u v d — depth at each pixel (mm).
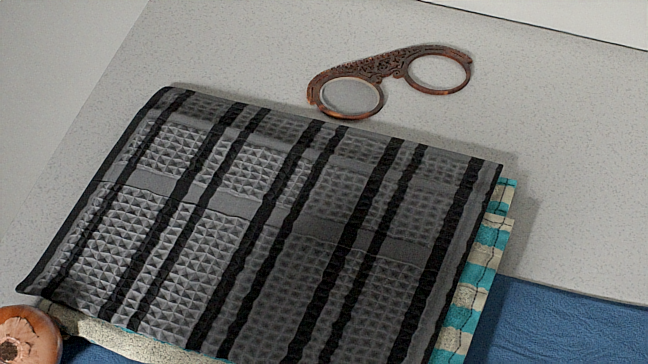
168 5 1091
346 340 844
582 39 1087
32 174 1352
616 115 1029
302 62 1051
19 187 1368
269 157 949
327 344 841
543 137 1008
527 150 998
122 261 877
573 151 1000
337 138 980
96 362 849
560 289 908
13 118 1312
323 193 927
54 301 852
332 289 871
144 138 956
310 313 857
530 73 1056
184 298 860
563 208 960
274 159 948
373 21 1089
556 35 1089
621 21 1077
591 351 874
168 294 861
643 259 931
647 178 985
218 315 852
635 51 1081
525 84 1047
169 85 1027
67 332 855
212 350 833
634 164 994
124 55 1048
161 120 969
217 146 954
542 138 1007
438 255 893
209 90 1025
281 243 895
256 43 1064
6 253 907
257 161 946
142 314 849
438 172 960
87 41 1231
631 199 969
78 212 908
